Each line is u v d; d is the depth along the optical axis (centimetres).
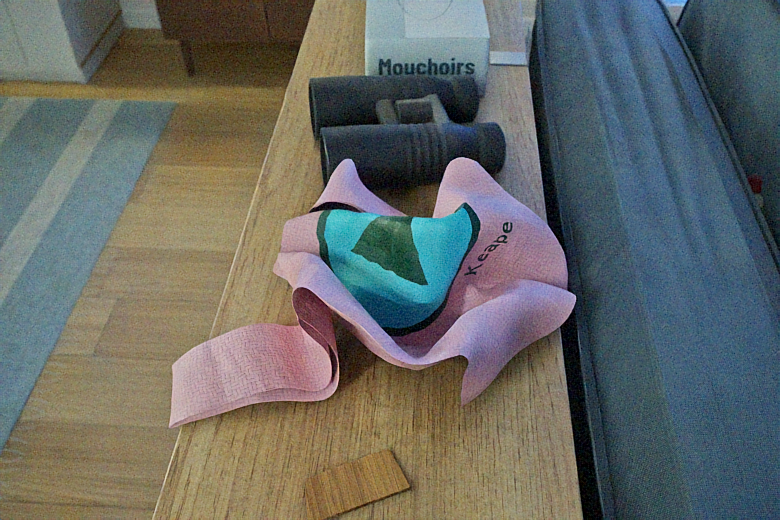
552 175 68.7
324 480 43.3
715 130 70.1
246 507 42.5
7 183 194.9
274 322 52.4
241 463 44.5
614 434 46.5
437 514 42.1
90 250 176.3
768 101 68.8
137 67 237.8
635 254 54.5
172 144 207.5
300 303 44.5
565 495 42.8
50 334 157.8
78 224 183.0
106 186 193.6
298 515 42.1
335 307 41.6
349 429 46.1
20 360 152.9
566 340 57.3
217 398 46.6
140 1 251.5
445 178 52.3
